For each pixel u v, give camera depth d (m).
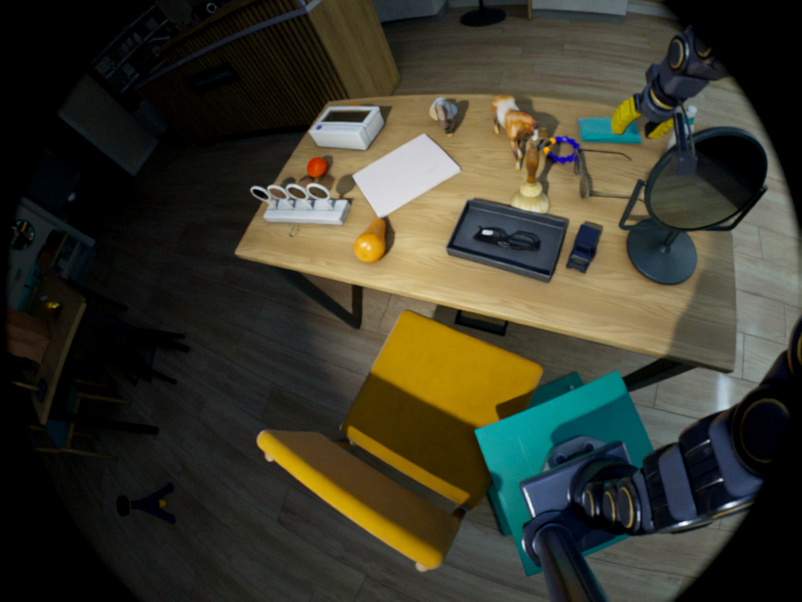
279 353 1.598
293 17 1.302
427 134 0.816
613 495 0.275
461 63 2.101
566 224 0.609
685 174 0.279
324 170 0.849
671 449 0.189
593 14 1.910
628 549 0.865
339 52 1.558
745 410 0.130
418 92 2.083
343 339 1.520
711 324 0.454
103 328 1.510
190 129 2.564
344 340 1.516
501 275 0.612
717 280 0.474
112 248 2.762
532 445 0.617
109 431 1.820
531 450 0.614
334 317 1.579
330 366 1.488
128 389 1.891
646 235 0.534
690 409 0.973
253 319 1.734
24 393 2.644
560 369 1.193
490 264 0.614
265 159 2.312
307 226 0.813
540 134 0.711
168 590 1.255
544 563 0.300
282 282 1.766
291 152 2.233
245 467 1.419
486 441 0.647
